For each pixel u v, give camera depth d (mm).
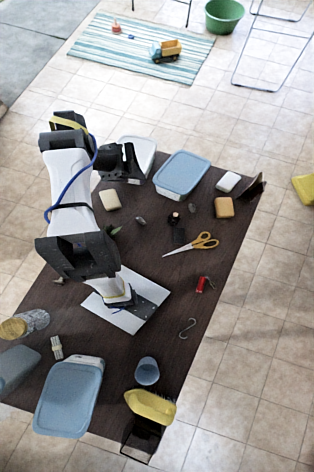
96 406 631
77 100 1853
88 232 292
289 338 1426
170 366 664
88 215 310
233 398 1326
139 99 1880
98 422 621
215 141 1798
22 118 1786
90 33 2042
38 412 535
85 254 343
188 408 1304
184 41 2062
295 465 1254
